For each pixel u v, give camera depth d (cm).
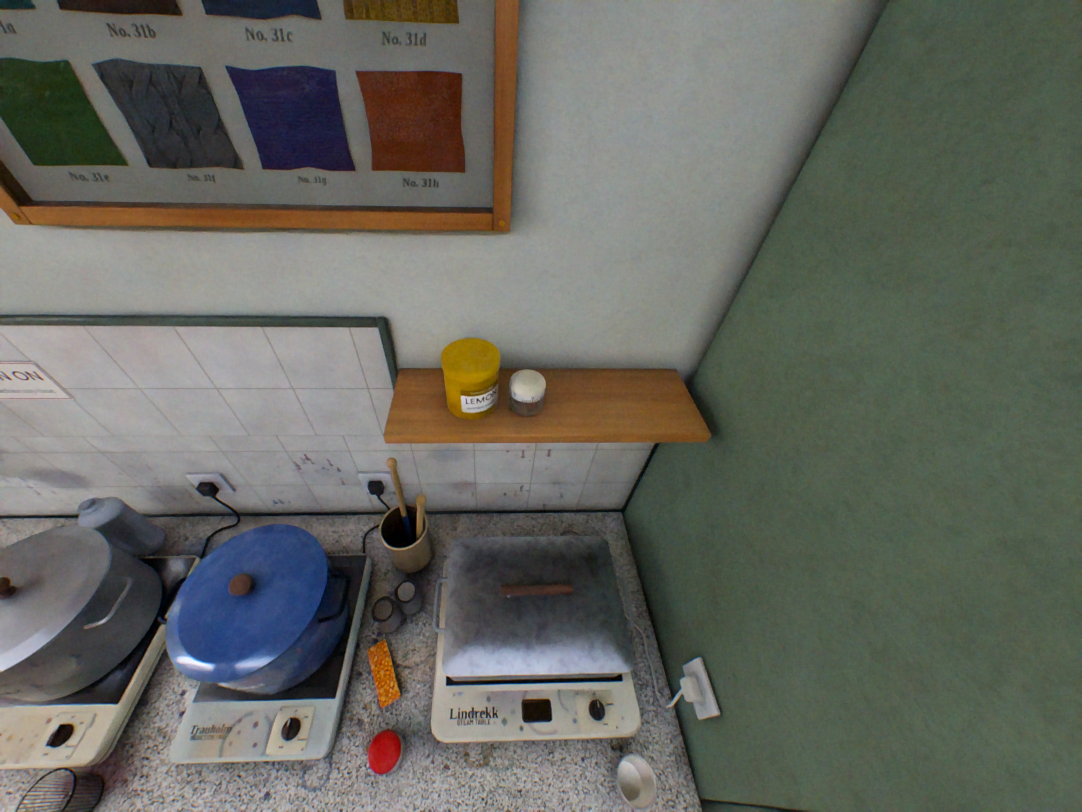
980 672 31.3
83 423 82.0
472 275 60.7
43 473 94.6
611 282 62.2
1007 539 29.6
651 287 63.0
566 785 73.1
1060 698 26.9
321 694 77.2
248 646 65.2
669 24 40.8
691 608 75.6
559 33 41.1
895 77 37.8
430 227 52.3
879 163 39.3
